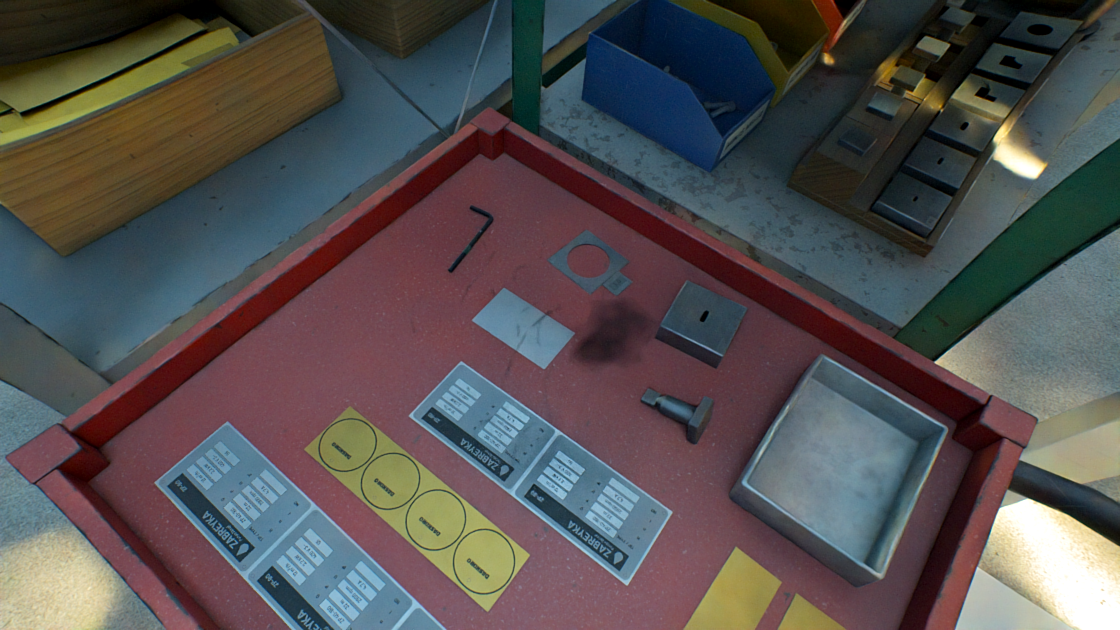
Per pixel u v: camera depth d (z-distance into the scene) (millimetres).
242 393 433
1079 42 716
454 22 742
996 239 407
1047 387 1421
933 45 629
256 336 458
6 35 629
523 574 376
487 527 389
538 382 445
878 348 441
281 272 454
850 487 410
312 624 357
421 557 379
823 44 670
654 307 485
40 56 651
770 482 410
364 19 697
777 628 365
